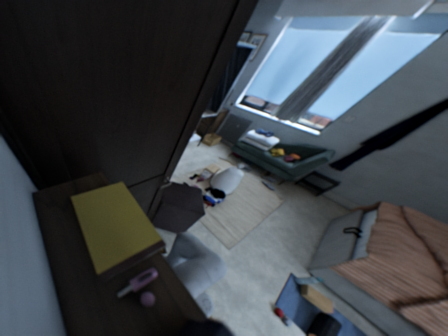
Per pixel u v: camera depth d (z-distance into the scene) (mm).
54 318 170
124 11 310
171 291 225
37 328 129
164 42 395
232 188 2318
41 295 163
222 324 142
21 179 296
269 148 2910
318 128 2617
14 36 253
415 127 1841
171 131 697
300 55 2425
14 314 108
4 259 125
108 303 207
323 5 1960
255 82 3003
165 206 1430
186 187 1600
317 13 2016
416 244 1374
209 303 432
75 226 283
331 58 2100
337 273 1422
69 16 275
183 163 3020
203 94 612
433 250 1315
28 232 207
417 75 1758
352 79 2126
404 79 1825
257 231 2023
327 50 2207
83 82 364
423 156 1898
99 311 199
